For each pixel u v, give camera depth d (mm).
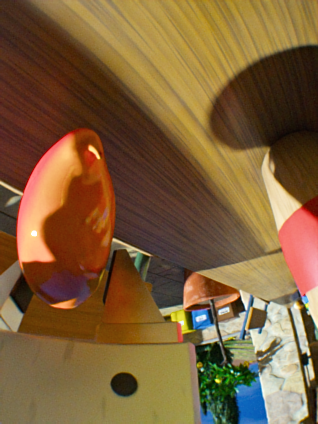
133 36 81
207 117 124
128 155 138
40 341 56
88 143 67
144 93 106
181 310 4685
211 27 81
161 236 227
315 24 76
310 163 120
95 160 71
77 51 81
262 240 281
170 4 71
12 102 92
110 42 82
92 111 109
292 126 135
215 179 170
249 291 533
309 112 126
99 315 245
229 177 170
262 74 103
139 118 118
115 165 143
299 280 119
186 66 97
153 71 97
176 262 287
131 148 134
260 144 146
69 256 80
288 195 127
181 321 4575
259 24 80
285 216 128
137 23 76
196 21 78
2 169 124
